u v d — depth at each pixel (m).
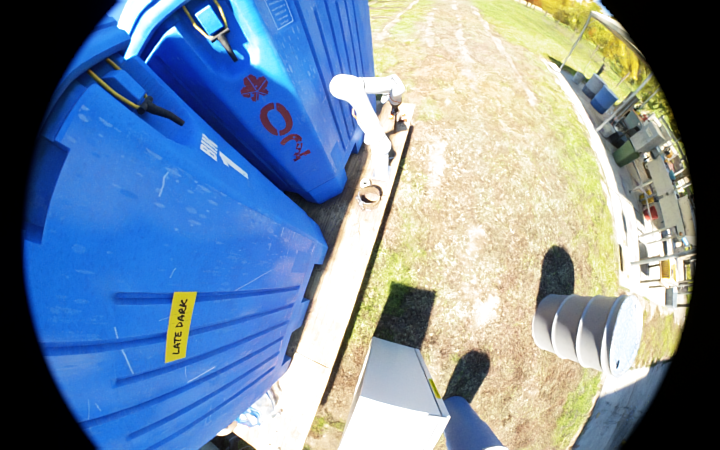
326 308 0.988
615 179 1.174
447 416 0.503
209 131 0.299
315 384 0.867
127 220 0.135
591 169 1.327
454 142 1.773
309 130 0.596
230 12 0.162
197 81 0.262
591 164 1.335
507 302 1.259
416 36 2.812
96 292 0.088
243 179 0.394
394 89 0.617
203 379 0.301
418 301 1.422
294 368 0.912
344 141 0.909
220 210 0.308
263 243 0.475
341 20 0.428
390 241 1.614
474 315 1.305
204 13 0.124
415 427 0.511
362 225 1.088
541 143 1.587
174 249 0.224
